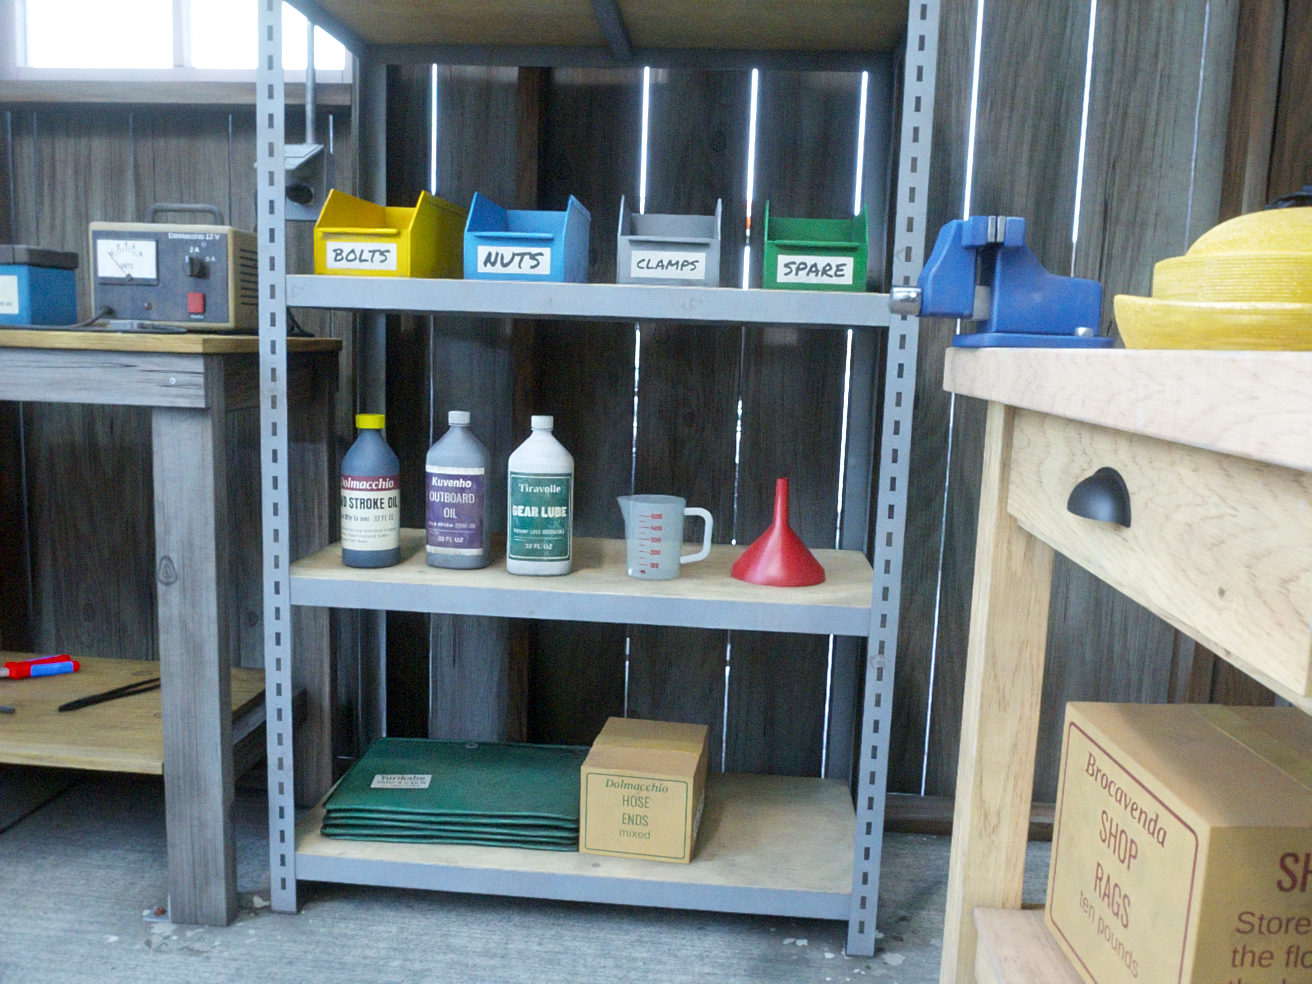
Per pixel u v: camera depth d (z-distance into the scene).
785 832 1.702
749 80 1.854
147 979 1.410
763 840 1.671
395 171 1.922
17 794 1.947
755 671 2.004
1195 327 0.674
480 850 1.604
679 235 1.707
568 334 1.940
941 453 1.920
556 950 1.521
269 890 1.652
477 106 1.895
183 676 1.491
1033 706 1.173
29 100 1.864
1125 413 0.645
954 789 2.007
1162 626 1.935
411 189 1.924
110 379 1.418
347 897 1.642
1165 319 0.693
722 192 1.884
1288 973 0.863
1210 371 0.530
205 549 1.462
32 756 1.526
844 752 1.918
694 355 1.929
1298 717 1.110
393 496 1.579
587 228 1.694
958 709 1.985
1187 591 0.674
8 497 2.017
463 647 2.040
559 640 2.024
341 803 1.627
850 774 1.887
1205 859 0.849
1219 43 1.787
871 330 1.807
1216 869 0.849
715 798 1.821
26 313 1.714
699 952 1.530
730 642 2.000
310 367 1.820
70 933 1.508
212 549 1.461
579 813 1.636
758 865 1.590
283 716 1.541
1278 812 0.871
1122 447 0.801
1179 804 0.893
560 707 2.042
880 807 1.493
